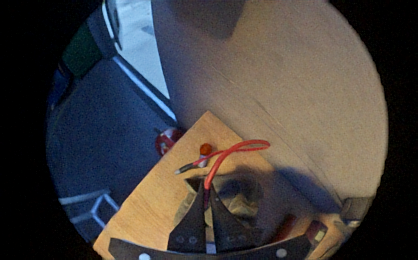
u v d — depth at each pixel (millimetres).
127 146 998
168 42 163
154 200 199
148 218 186
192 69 186
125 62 1195
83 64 863
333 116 85
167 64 224
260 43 87
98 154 901
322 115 94
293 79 93
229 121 244
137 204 189
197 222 69
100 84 1063
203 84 202
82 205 670
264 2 53
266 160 264
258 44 89
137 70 1200
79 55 696
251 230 160
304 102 102
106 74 1107
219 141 253
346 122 75
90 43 741
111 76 1116
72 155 789
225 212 81
